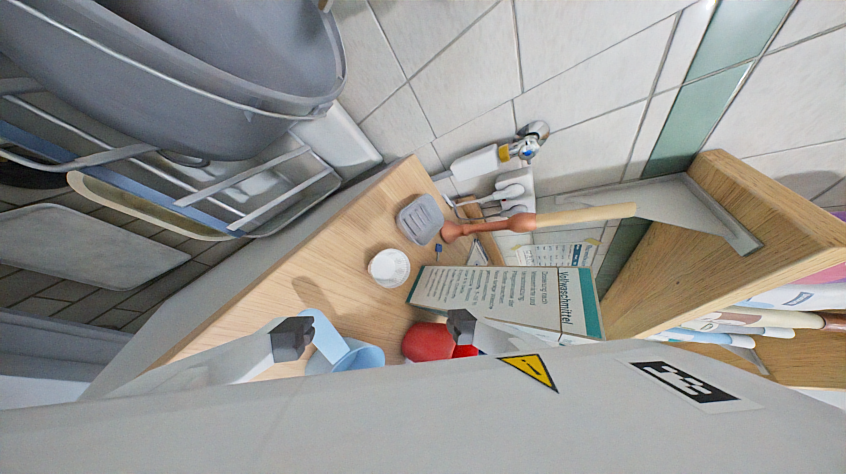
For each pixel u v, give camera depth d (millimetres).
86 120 296
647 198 286
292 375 160
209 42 242
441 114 303
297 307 164
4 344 336
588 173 323
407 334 278
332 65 216
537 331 193
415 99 294
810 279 238
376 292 238
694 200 250
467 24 211
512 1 190
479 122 298
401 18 221
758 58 180
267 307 147
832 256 141
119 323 533
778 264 167
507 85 248
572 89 234
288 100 164
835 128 204
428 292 272
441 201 388
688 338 540
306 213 499
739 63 186
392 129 350
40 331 360
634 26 183
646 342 58
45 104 272
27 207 429
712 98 209
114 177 221
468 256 505
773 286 186
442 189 455
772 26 164
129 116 184
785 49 172
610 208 236
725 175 215
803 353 454
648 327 397
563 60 215
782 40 168
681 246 290
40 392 318
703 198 241
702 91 207
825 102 191
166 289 599
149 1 206
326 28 204
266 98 155
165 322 251
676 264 303
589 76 220
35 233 447
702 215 231
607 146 279
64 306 473
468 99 274
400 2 210
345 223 204
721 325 447
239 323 133
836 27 157
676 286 304
